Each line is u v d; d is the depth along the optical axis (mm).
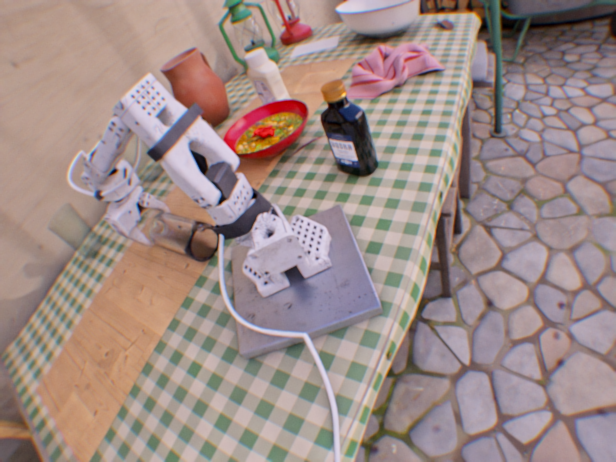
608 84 1463
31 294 583
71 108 607
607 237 966
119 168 406
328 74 748
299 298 361
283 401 308
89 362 418
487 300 1029
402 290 346
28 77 516
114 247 588
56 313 527
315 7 1337
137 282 495
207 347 377
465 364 923
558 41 1919
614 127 1261
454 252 1191
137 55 719
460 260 1156
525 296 976
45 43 528
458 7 2274
